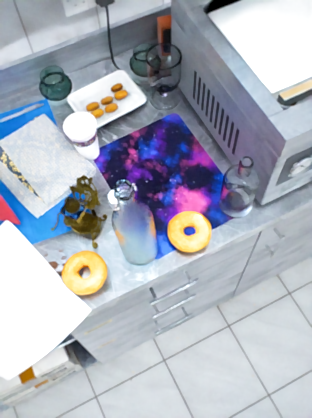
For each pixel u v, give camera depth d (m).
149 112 1.252
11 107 1.274
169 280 1.180
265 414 1.720
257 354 1.819
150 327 1.537
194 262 1.077
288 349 1.824
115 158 1.186
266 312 1.893
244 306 1.907
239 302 1.916
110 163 1.180
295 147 0.896
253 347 1.832
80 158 1.158
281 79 0.944
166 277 1.071
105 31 1.262
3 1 1.076
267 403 1.737
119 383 1.785
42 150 1.192
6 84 1.253
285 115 0.876
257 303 1.911
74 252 1.073
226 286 1.566
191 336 1.858
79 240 1.086
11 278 1.047
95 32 1.257
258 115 0.908
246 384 1.770
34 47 1.224
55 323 0.997
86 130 1.162
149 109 1.257
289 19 1.022
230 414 1.724
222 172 1.159
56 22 1.192
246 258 1.371
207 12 1.053
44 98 1.286
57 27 1.206
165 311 1.263
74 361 1.574
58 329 0.993
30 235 1.095
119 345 1.542
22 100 1.285
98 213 1.117
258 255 1.412
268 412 1.723
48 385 1.606
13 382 1.434
